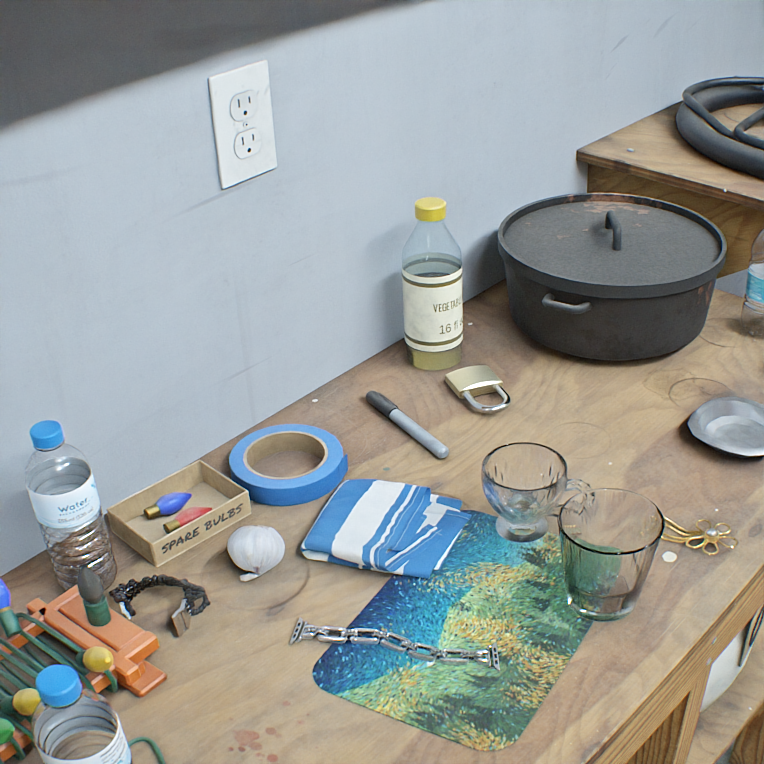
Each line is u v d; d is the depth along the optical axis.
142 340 1.007
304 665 0.870
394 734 0.805
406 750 0.791
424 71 1.165
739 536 0.978
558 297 1.190
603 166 1.438
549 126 1.387
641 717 0.865
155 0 0.873
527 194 1.405
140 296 0.986
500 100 1.287
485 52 1.232
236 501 1.018
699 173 1.372
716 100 1.558
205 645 0.893
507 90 1.291
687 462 1.078
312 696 0.841
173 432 1.082
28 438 0.945
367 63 1.094
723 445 1.063
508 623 0.900
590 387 1.203
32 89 0.819
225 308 1.074
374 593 0.941
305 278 1.146
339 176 1.127
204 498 1.060
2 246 0.854
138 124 0.912
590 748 0.782
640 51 1.494
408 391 1.211
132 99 0.897
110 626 0.862
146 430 1.053
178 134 0.949
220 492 1.065
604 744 0.789
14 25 0.783
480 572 0.956
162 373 1.042
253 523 1.028
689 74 1.632
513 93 1.302
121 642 0.846
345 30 1.053
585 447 1.108
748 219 1.362
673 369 1.227
